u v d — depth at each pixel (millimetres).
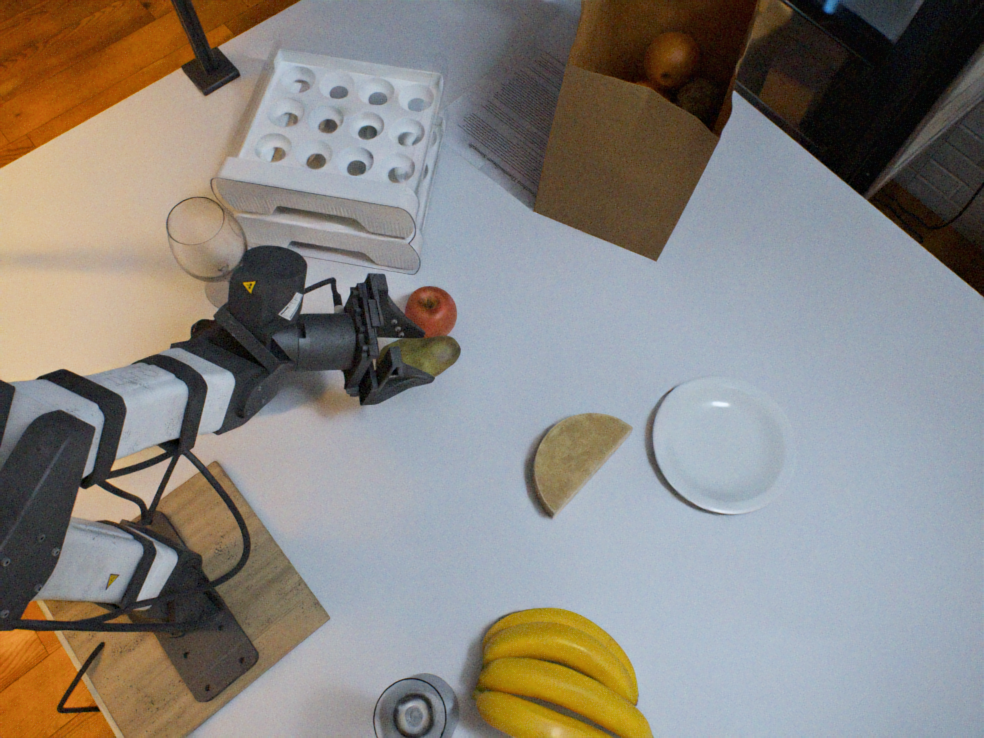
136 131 1075
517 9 1175
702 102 988
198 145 1067
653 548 862
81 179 1042
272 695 798
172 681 785
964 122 1874
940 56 1040
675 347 959
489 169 1058
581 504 880
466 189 1045
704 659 818
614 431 885
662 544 864
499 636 775
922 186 2079
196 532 843
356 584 842
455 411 921
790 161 1072
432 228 1021
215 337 708
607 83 793
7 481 443
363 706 795
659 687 806
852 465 903
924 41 982
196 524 847
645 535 867
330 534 863
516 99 1107
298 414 917
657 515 876
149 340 951
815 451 909
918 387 943
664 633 827
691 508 880
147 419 561
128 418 537
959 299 991
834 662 818
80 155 1058
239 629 796
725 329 969
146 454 895
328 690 800
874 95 1087
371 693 800
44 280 982
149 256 998
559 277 995
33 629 503
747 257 1011
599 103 818
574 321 970
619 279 995
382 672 808
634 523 873
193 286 981
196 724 770
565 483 859
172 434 602
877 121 1114
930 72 1076
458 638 822
